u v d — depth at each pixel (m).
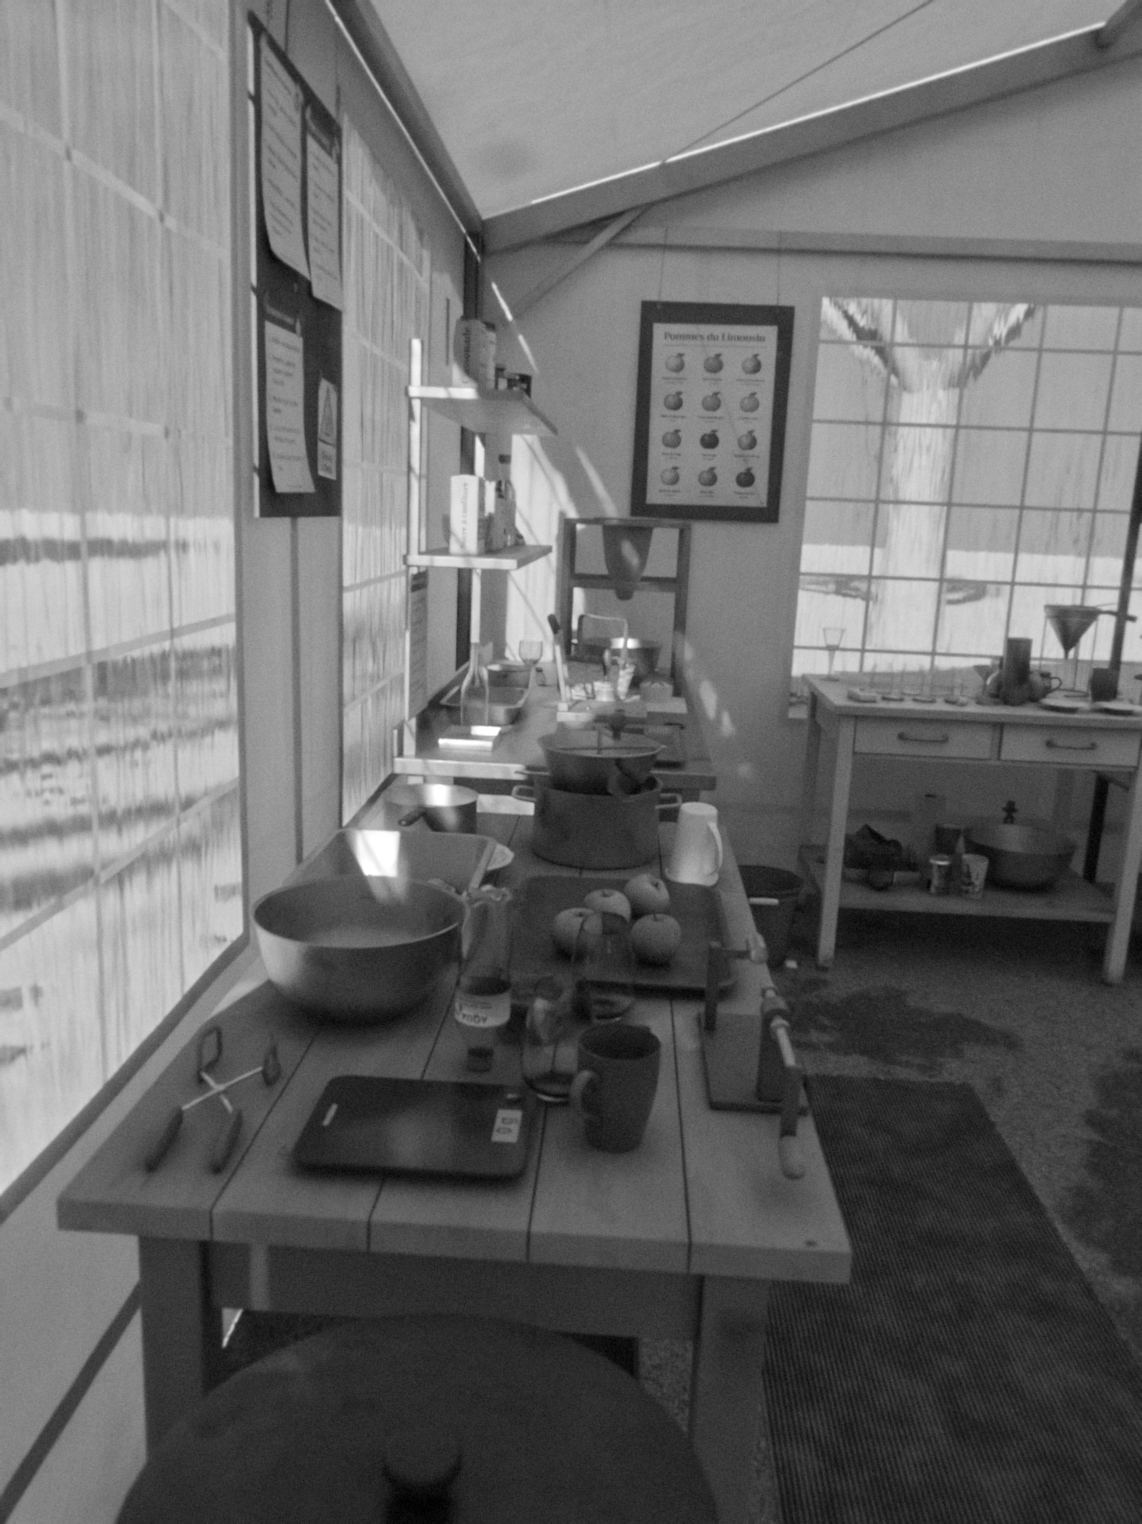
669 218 3.908
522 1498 0.709
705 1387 1.090
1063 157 3.813
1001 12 3.308
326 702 2.390
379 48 2.309
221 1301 1.113
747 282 3.938
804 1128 1.199
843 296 3.934
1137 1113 2.822
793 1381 1.896
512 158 3.385
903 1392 1.881
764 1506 1.652
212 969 1.795
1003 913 3.551
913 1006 3.391
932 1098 2.851
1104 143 3.798
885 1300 2.102
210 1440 0.757
